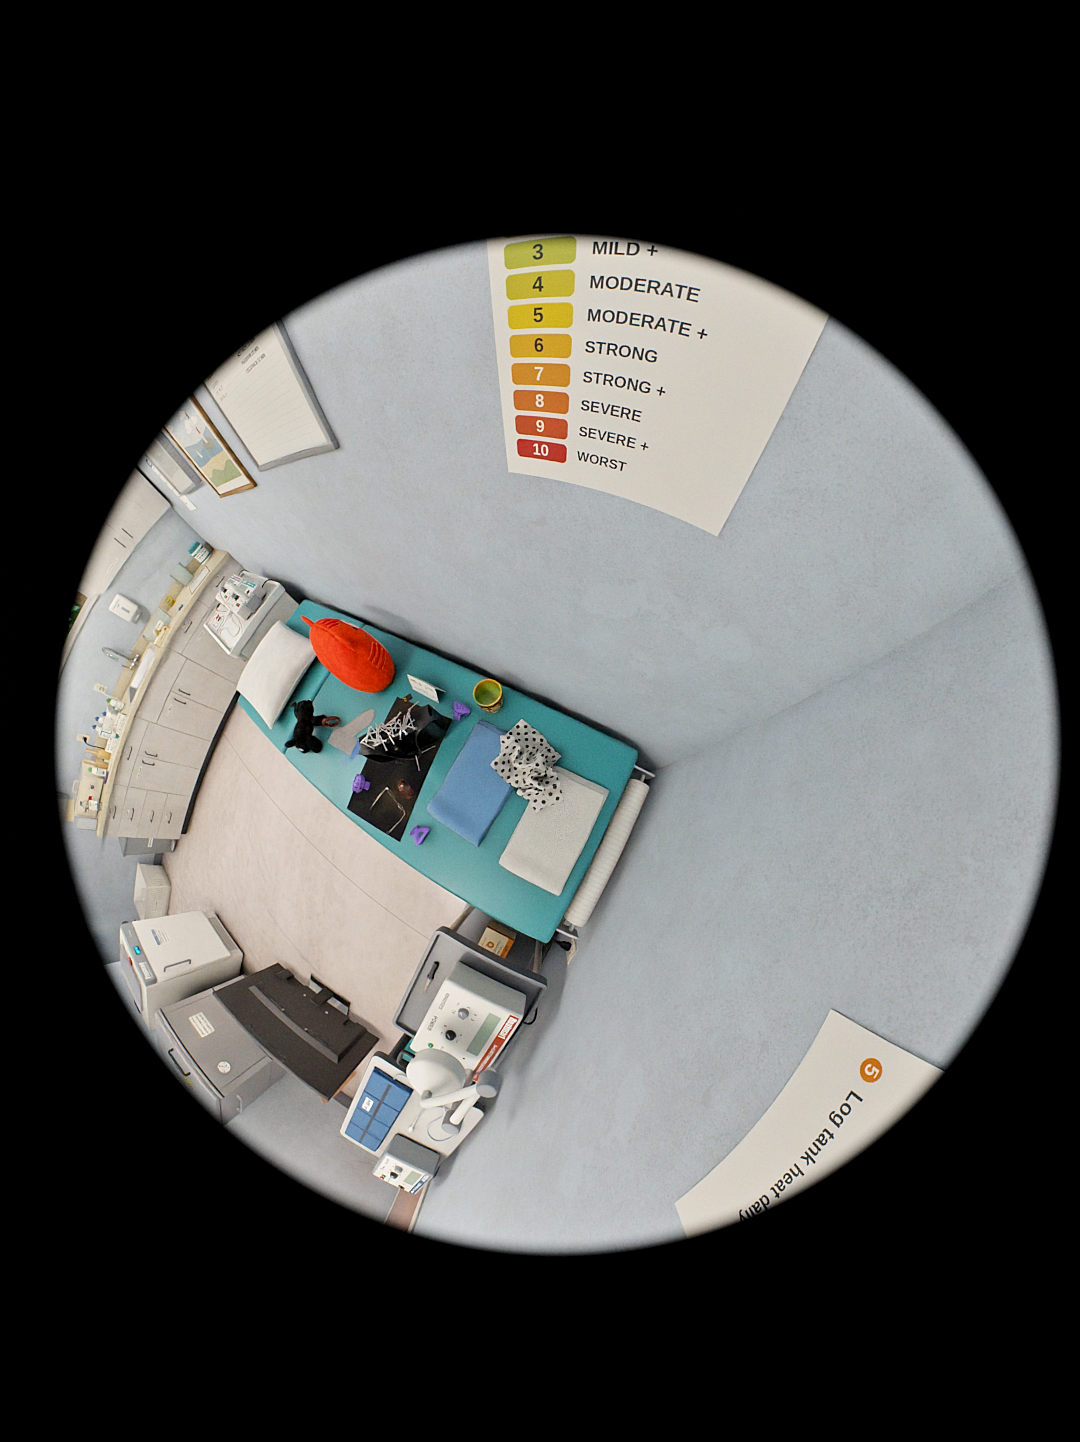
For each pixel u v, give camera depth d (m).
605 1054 0.334
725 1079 0.143
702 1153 0.084
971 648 0.082
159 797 0.904
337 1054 0.695
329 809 1.394
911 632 0.153
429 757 0.816
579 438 0.190
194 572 0.906
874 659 0.215
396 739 0.696
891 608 0.156
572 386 0.138
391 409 0.181
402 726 0.680
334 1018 0.908
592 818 0.765
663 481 0.202
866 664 0.229
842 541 0.147
